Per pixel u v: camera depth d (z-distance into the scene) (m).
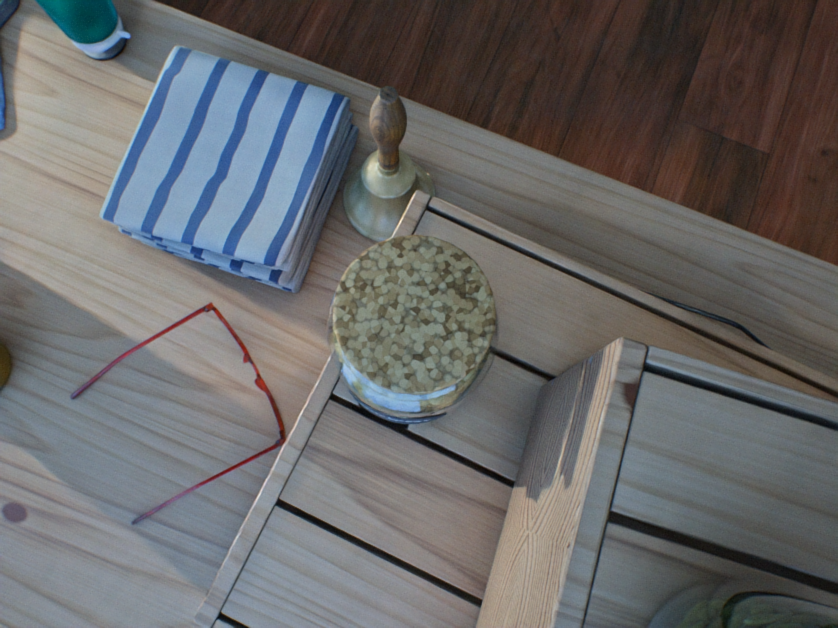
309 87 0.521
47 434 0.511
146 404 0.519
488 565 0.377
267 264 0.483
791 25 1.305
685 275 0.559
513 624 0.282
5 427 0.511
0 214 0.550
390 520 0.381
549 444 0.323
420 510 0.383
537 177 0.575
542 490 0.307
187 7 1.266
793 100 1.266
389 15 1.277
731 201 1.212
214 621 0.366
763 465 0.247
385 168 0.492
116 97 0.579
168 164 0.504
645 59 1.275
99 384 0.521
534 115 1.238
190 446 0.512
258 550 0.375
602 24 1.290
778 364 0.410
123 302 0.537
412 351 0.271
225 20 1.262
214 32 0.597
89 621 0.481
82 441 0.510
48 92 0.578
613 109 1.247
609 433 0.246
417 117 0.585
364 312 0.274
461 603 0.372
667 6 1.305
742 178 1.223
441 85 1.246
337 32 1.265
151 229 0.489
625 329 0.413
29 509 0.497
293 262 0.511
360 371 0.269
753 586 0.216
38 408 0.515
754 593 0.206
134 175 0.499
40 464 0.505
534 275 0.419
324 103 0.516
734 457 0.247
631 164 1.222
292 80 0.524
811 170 1.232
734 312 0.553
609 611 0.233
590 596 0.234
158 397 0.520
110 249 0.547
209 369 0.527
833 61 1.289
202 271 0.545
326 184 0.538
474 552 0.379
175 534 0.497
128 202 0.493
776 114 1.257
